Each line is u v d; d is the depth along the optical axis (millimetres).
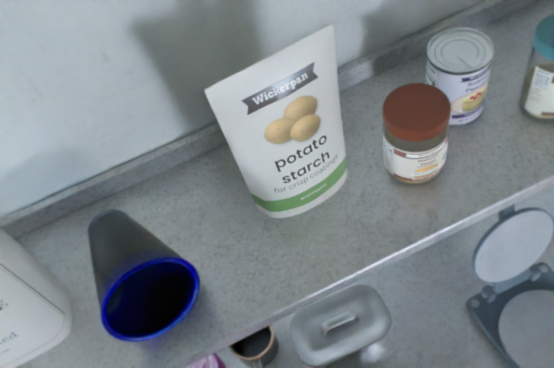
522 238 912
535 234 918
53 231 667
